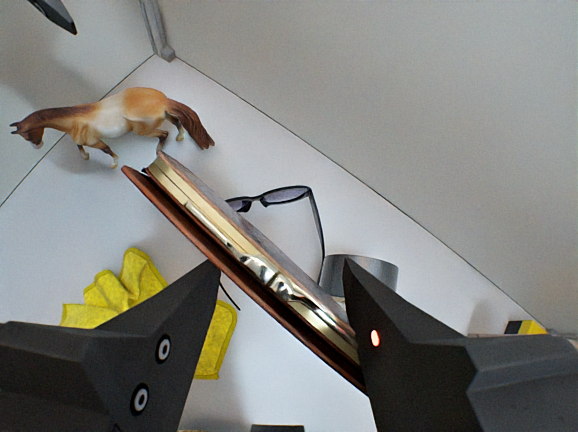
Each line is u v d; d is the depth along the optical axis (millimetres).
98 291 367
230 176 448
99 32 372
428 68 254
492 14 180
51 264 376
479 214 356
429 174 363
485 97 237
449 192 364
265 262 100
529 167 257
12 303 350
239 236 112
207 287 106
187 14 390
